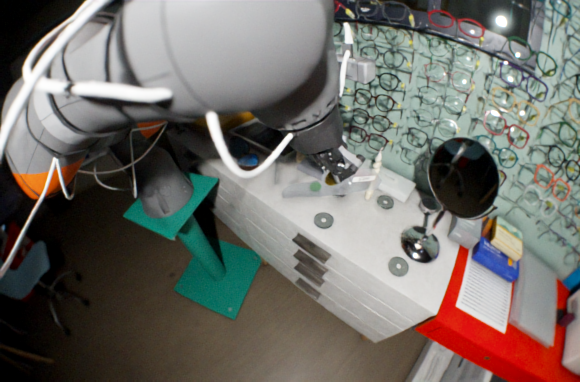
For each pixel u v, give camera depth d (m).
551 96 0.222
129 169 0.584
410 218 0.632
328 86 0.160
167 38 0.063
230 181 0.826
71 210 1.767
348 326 1.047
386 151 0.747
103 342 0.847
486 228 0.516
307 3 0.067
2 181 0.940
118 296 1.120
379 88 0.621
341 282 0.658
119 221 1.643
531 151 0.345
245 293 1.204
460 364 0.605
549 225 0.355
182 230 0.867
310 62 0.098
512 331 0.303
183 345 0.951
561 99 0.198
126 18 0.053
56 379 0.463
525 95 0.290
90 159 1.671
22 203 1.385
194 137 1.086
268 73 0.093
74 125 0.118
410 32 0.434
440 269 0.493
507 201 0.473
